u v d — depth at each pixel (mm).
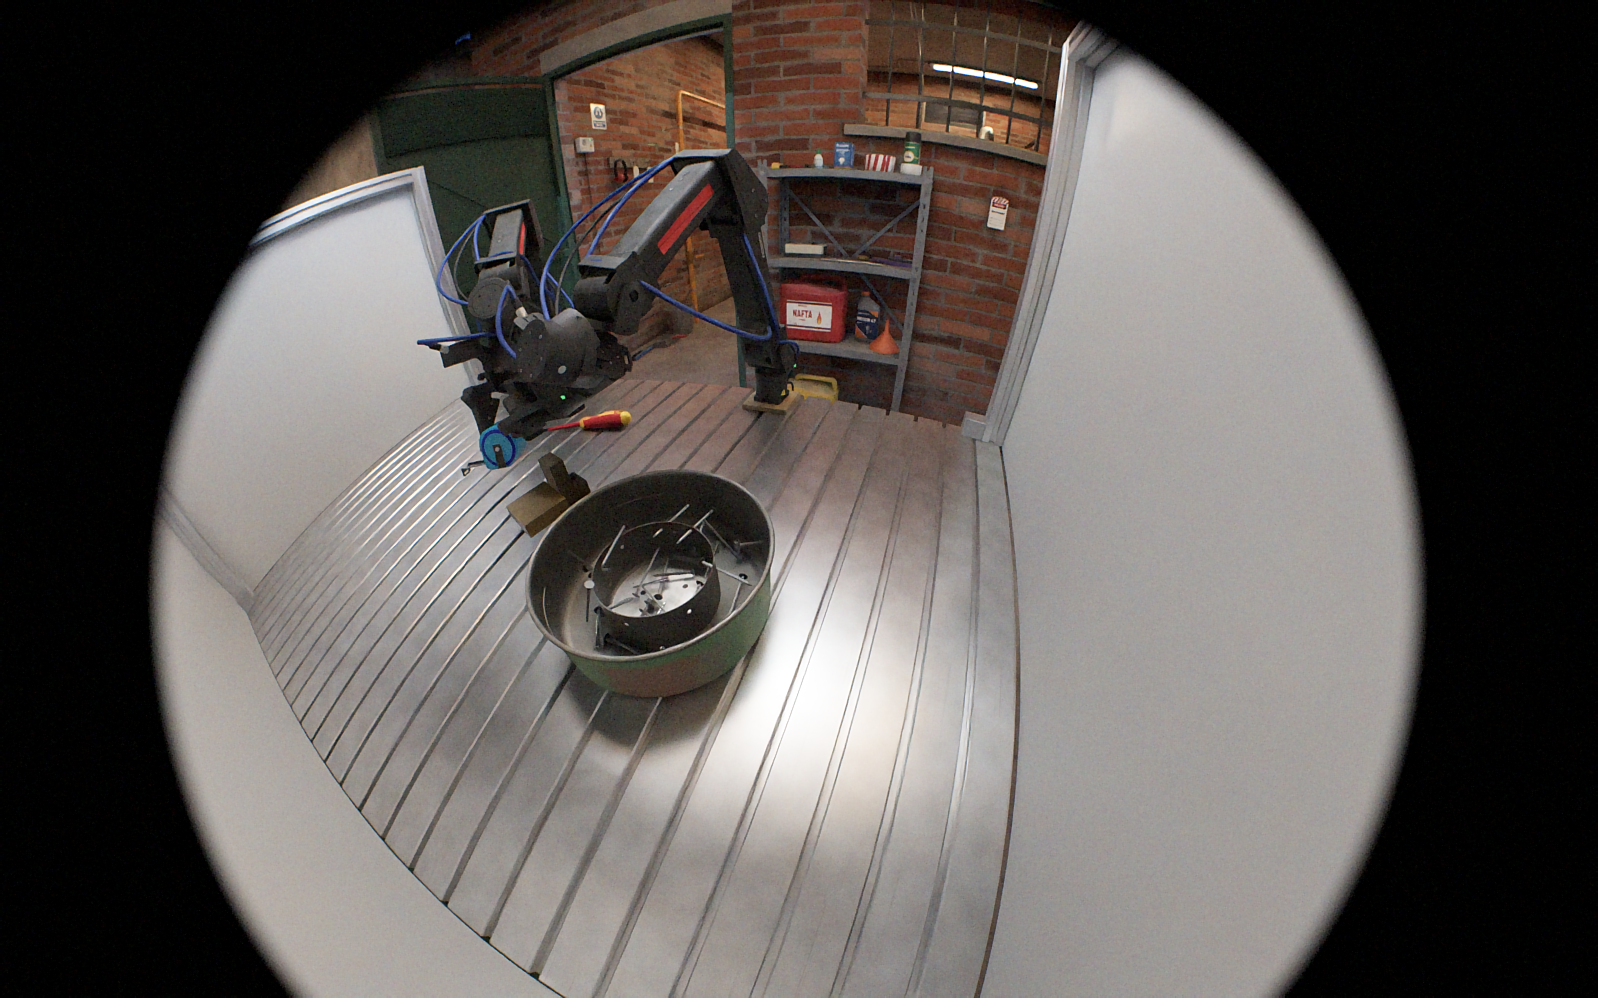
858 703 370
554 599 402
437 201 878
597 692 372
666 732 350
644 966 223
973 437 681
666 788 317
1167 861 117
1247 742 97
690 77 1940
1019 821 280
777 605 441
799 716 362
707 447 643
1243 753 98
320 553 517
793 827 300
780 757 338
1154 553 198
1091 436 311
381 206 424
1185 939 83
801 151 1152
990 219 1155
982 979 649
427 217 542
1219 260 113
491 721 350
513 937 221
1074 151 273
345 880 146
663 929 244
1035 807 264
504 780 311
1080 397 341
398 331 653
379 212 429
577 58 785
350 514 587
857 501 572
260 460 413
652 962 226
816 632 434
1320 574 74
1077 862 185
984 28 1177
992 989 194
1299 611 84
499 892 244
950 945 233
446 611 430
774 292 1715
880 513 538
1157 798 142
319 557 506
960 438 679
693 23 680
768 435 666
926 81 2493
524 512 416
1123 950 113
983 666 392
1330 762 54
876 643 411
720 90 2356
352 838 203
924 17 576
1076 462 341
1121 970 106
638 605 437
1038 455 460
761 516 412
